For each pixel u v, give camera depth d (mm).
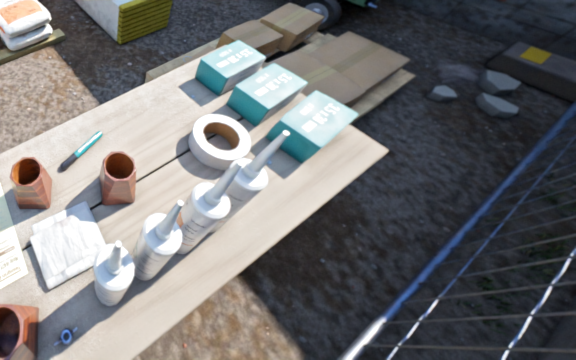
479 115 1494
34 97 1802
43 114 1703
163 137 692
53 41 2136
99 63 1976
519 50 1635
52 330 461
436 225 1165
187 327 1005
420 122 1491
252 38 1588
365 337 808
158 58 1969
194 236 434
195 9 2342
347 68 1439
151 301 478
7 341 447
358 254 1116
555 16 1639
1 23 1948
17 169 562
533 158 1118
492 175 1284
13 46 1990
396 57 1467
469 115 1499
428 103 1567
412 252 1108
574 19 1592
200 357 951
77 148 688
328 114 619
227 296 1056
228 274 496
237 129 638
